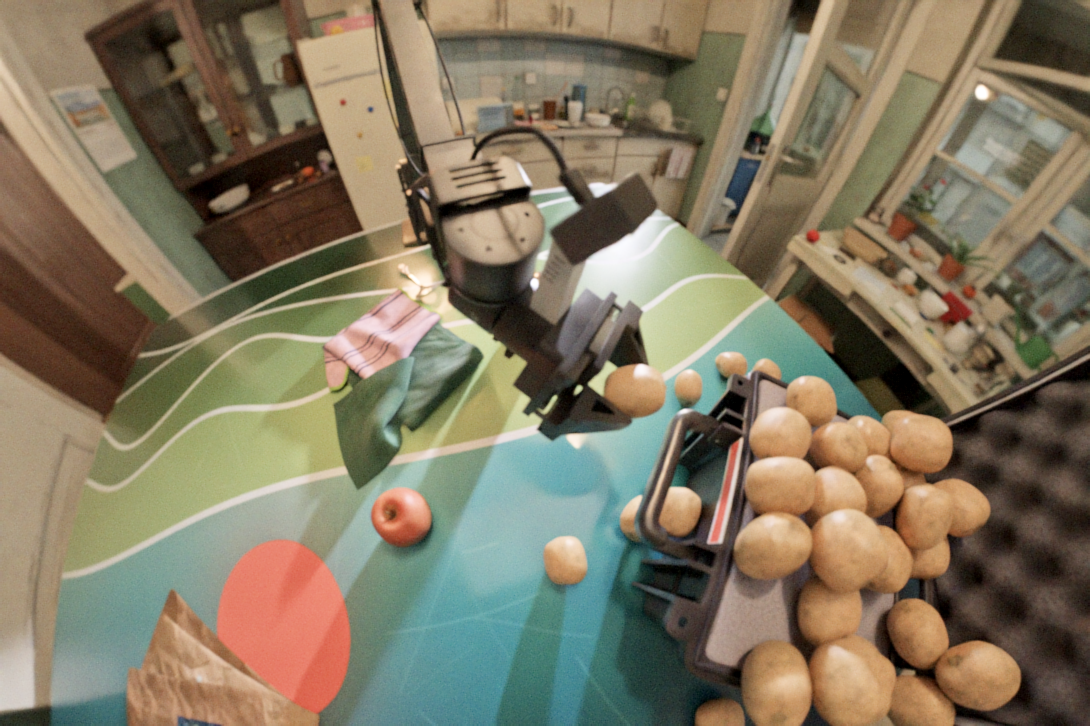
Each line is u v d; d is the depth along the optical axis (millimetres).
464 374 386
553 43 1267
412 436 343
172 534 201
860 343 1239
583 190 117
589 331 190
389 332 439
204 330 440
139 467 237
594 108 1448
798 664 82
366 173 1074
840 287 831
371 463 307
